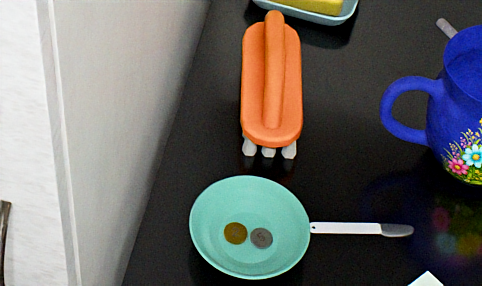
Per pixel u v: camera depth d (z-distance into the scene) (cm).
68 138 65.4
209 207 84.4
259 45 95.5
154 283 81.7
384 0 104.2
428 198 86.2
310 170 89.0
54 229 68.9
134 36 80.3
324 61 98.4
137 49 82.3
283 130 88.0
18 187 66.8
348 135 91.6
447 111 81.9
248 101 90.6
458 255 82.0
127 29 77.3
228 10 104.3
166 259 83.3
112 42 73.0
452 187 86.9
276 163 89.8
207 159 90.5
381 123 92.4
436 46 99.1
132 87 83.0
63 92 62.3
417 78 82.7
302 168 89.2
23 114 61.3
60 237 69.4
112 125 77.9
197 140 92.1
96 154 74.2
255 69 93.3
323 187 87.6
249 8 104.4
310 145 91.0
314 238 84.0
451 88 80.6
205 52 100.1
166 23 93.4
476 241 82.9
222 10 104.4
